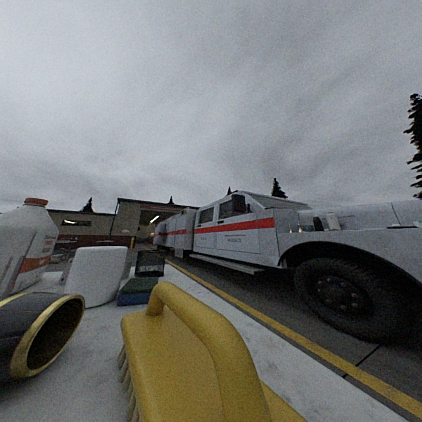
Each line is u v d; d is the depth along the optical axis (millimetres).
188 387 82
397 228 962
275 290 2003
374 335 948
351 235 1137
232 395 61
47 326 161
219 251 2731
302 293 1369
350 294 1124
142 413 73
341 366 800
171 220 5772
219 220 2928
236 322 207
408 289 1887
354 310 1090
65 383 118
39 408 100
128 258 5136
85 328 190
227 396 62
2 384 116
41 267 383
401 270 896
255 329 191
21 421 93
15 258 301
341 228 1459
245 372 66
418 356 875
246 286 2163
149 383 84
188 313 99
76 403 103
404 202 1172
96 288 254
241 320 212
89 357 144
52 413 97
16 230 310
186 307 104
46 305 133
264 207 2051
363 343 982
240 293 1878
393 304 913
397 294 949
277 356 147
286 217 1818
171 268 586
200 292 323
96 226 10485
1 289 281
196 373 91
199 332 84
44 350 141
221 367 68
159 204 12984
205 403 74
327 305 1259
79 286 246
